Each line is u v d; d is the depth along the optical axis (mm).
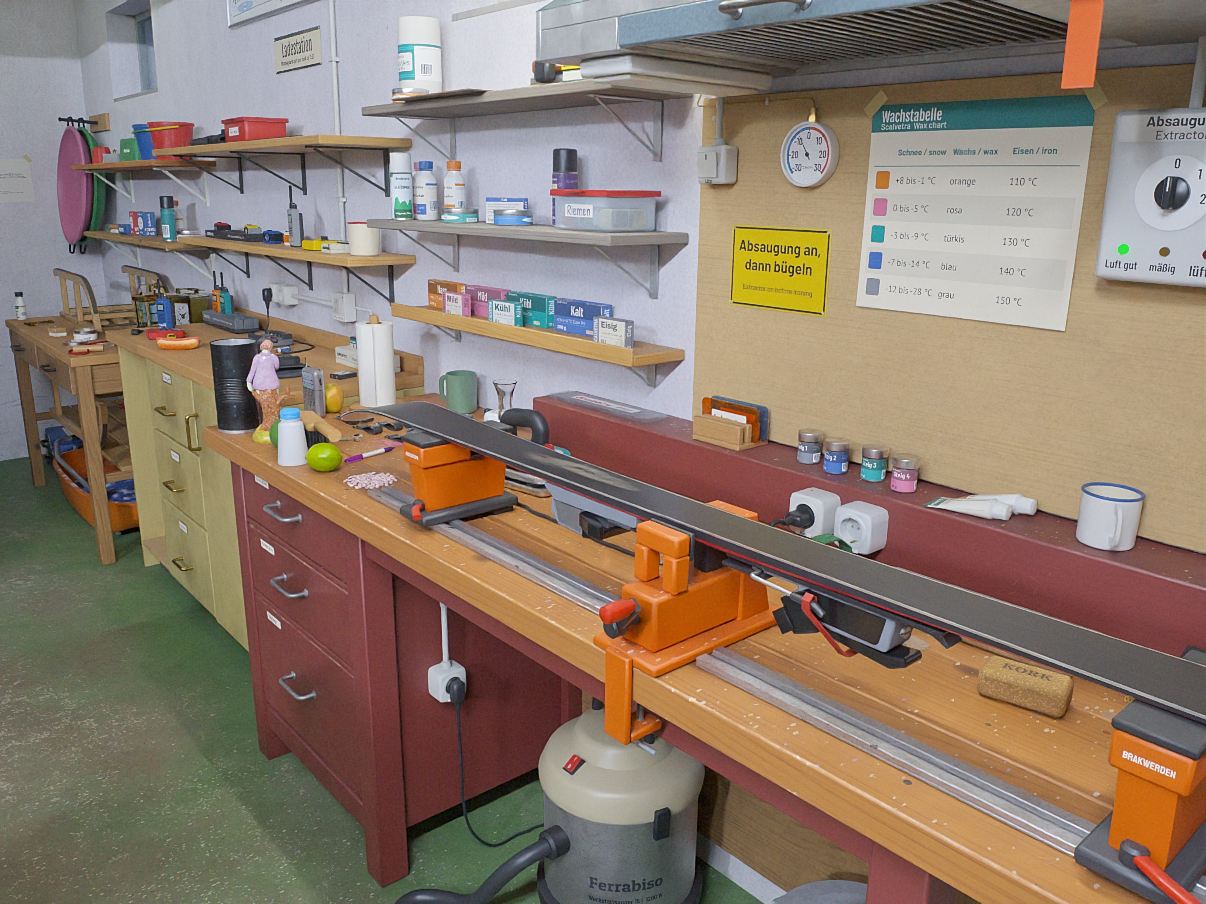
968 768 889
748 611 1195
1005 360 1323
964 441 1391
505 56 2098
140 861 1994
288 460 1863
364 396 2303
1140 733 706
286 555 2037
